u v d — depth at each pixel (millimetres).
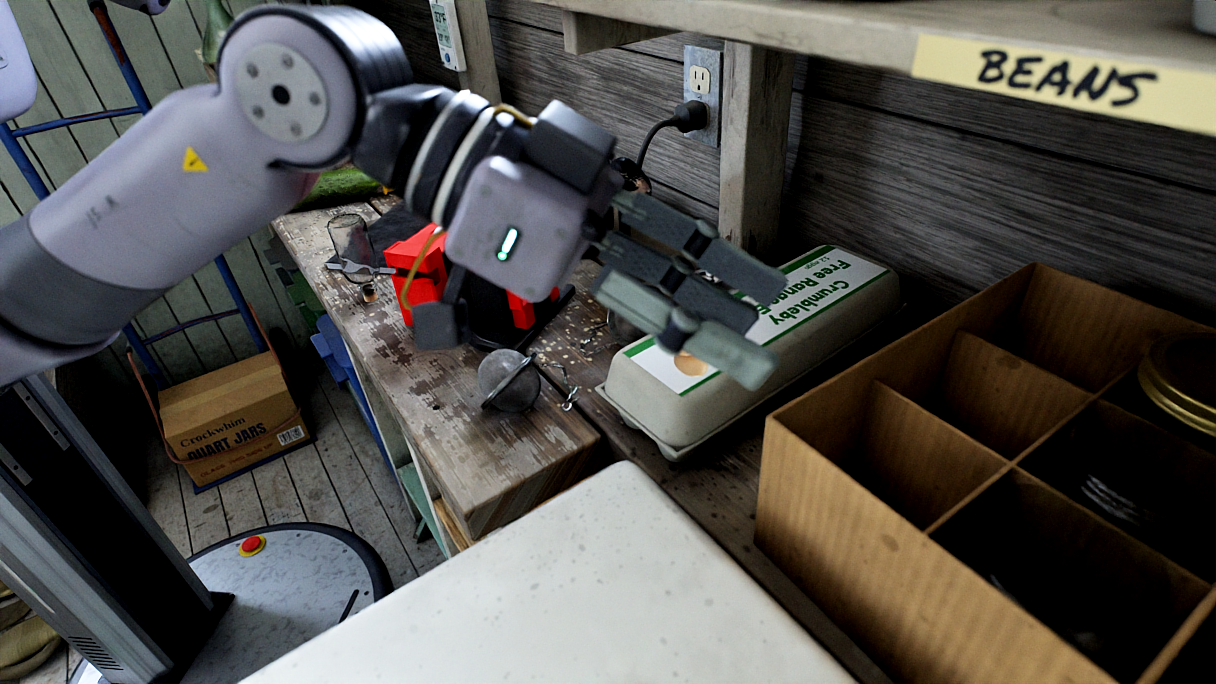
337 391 2005
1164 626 320
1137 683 246
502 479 509
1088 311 477
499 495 498
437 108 280
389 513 1599
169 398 1710
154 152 281
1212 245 443
